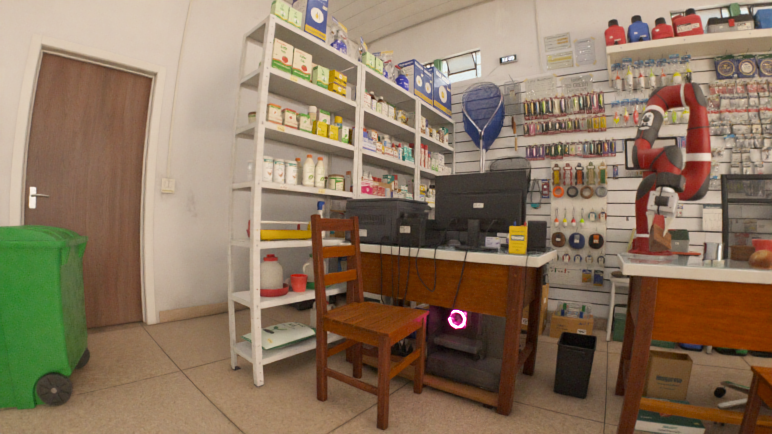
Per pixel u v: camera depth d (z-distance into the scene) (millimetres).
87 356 1421
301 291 1846
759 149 1695
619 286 2377
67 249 1126
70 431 913
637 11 2201
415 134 2730
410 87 2743
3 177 1446
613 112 2391
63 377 1066
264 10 2979
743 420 682
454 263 1521
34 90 1585
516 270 1324
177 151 2435
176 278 2465
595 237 2453
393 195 2474
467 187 1631
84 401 1125
